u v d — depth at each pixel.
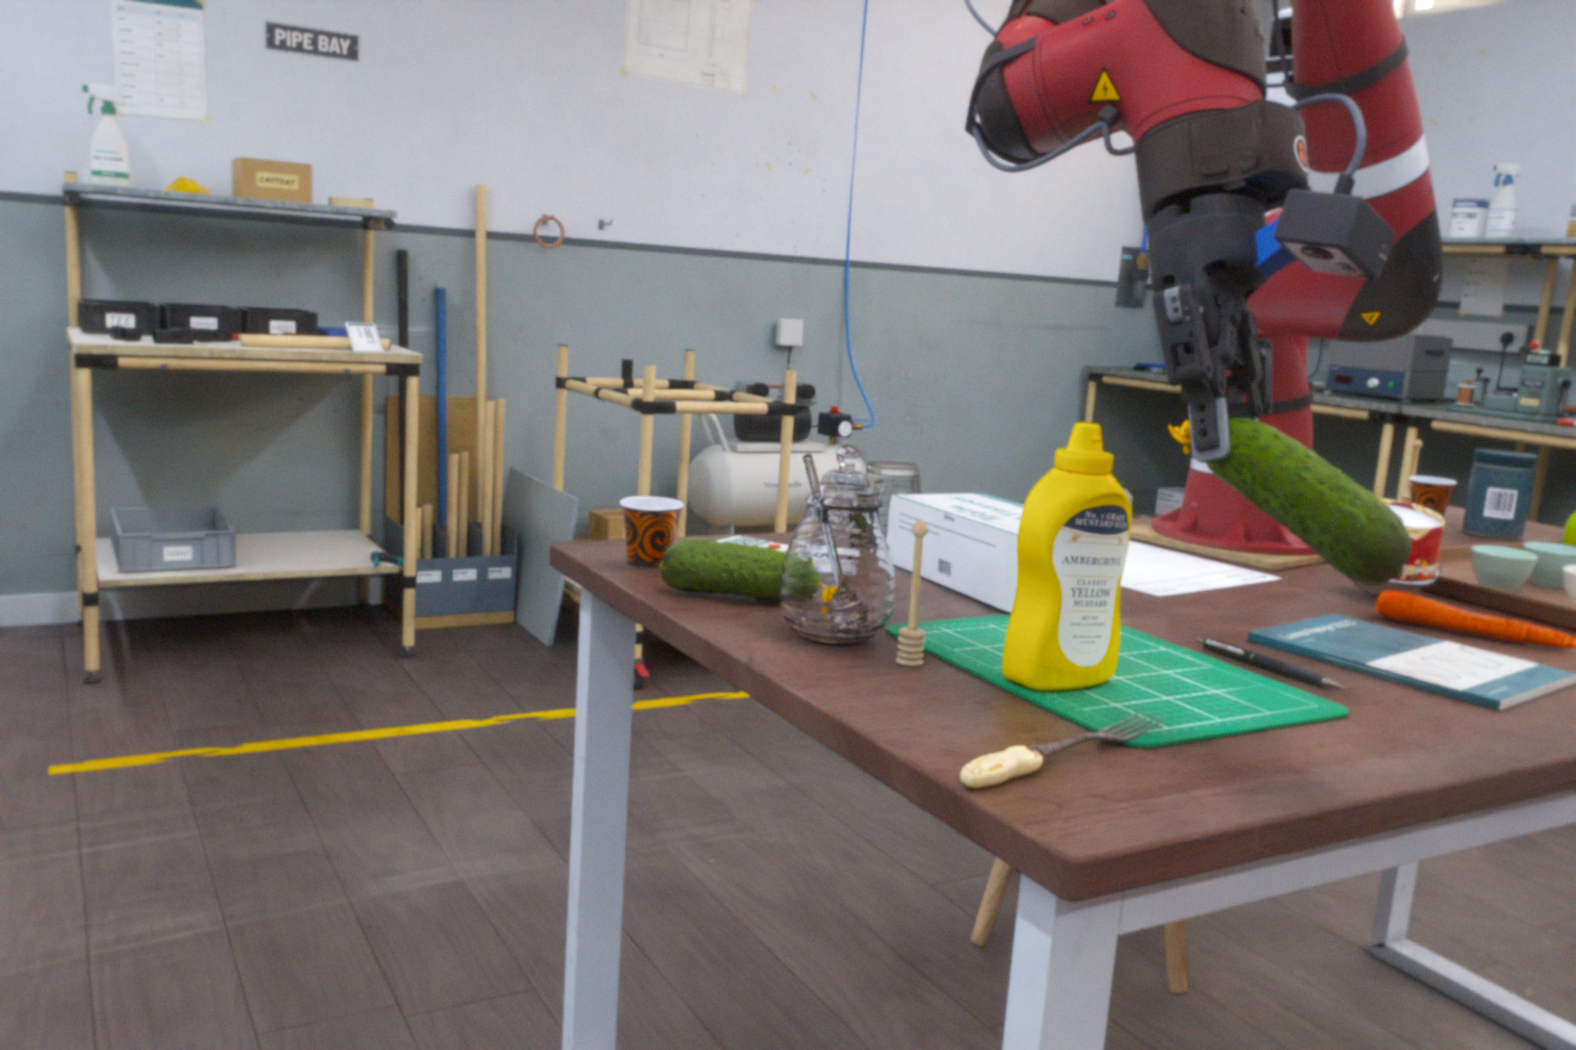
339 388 3.706
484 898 2.129
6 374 3.305
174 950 1.912
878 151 4.418
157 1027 1.724
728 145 4.146
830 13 4.232
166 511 3.416
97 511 3.465
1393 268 1.284
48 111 3.241
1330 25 1.178
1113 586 0.953
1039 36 0.936
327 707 2.965
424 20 3.629
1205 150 0.838
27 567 3.410
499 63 3.751
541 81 3.819
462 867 2.232
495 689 3.169
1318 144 1.252
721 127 4.123
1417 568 1.311
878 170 4.433
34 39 3.199
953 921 2.161
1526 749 0.898
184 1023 1.737
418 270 3.750
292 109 3.509
